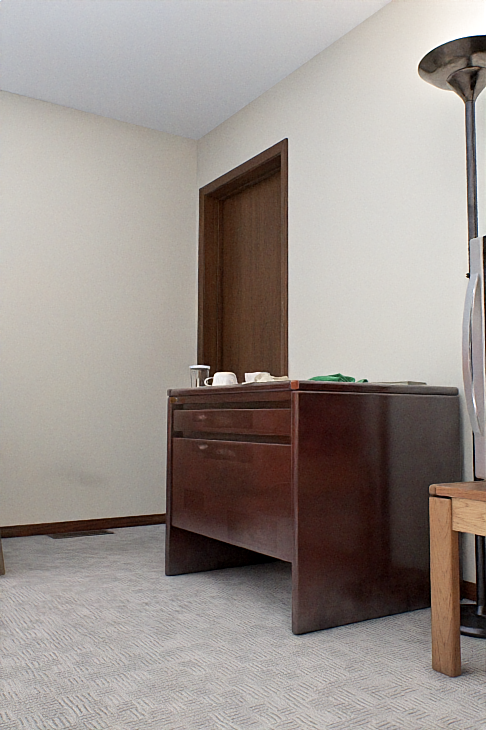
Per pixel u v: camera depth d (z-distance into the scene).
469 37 2.097
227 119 4.026
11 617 2.143
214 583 2.594
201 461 2.525
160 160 4.191
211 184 4.123
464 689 1.593
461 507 1.675
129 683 1.618
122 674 1.675
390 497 2.211
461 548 2.380
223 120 4.052
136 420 3.985
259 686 1.604
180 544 2.733
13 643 1.898
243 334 3.988
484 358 1.713
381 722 1.418
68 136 3.877
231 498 2.332
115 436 3.907
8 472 3.569
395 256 2.785
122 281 3.997
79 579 2.646
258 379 2.449
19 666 1.724
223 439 2.440
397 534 2.216
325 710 1.475
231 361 4.089
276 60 3.367
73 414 3.781
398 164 2.797
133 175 4.083
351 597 2.092
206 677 1.658
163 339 4.118
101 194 3.962
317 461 2.056
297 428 2.025
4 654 1.811
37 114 3.786
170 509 2.719
